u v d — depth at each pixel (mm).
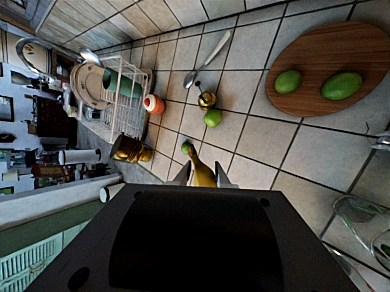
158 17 375
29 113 3528
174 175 432
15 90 3224
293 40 239
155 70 473
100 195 2071
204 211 52
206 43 345
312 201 230
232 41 305
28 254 1354
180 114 408
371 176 191
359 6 192
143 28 445
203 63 353
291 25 240
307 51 219
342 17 203
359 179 198
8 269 1260
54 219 1660
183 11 330
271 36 259
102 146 3024
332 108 204
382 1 180
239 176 305
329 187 219
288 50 234
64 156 2560
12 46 744
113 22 459
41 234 1458
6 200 1359
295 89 227
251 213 51
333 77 193
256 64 276
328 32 204
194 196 61
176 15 349
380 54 176
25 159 3064
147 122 511
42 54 841
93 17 464
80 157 2780
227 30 288
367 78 183
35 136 3761
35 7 574
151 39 480
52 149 4160
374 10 185
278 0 245
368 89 183
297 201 243
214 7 295
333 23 200
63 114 3827
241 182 303
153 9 351
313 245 56
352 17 197
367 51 182
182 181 121
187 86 381
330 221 219
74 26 569
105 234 61
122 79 406
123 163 2450
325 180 220
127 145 386
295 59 229
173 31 416
